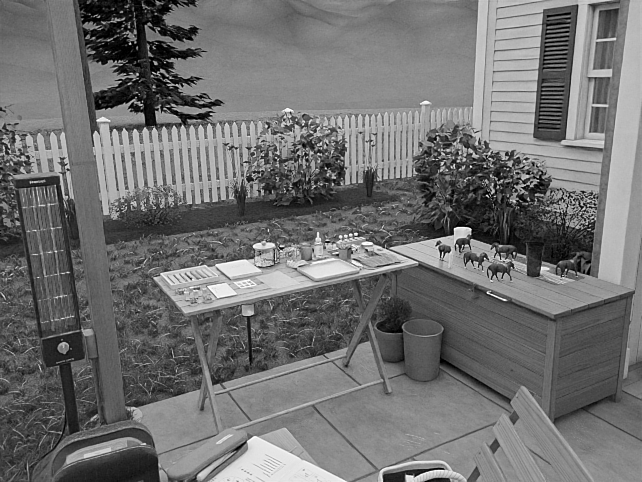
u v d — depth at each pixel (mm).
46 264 2267
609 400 2888
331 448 2559
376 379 3123
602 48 5345
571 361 2621
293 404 2907
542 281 2856
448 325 3135
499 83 6093
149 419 2815
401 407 2857
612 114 2861
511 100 5981
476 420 2739
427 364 3059
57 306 2321
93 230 2527
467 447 2545
